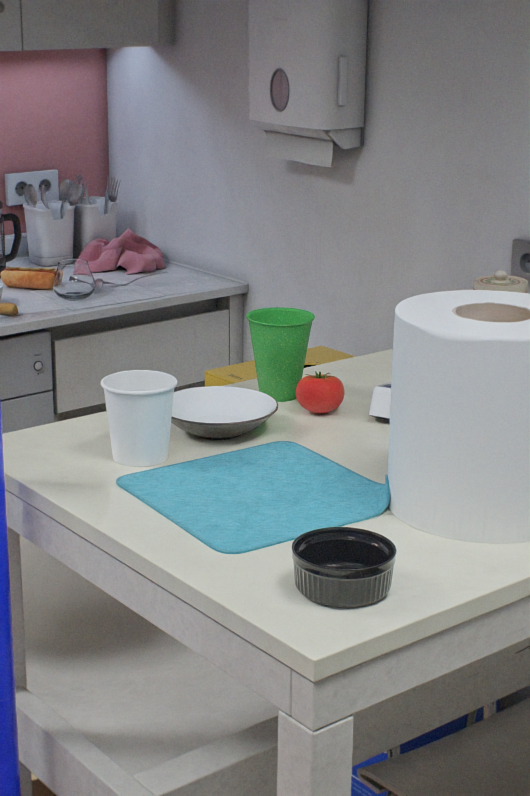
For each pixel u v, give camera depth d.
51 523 1.355
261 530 1.267
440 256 2.789
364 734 1.542
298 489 1.368
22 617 1.552
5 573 1.404
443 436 1.233
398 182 2.844
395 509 1.307
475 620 1.154
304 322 1.613
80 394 3.094
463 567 1.198
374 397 1.581
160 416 1.419
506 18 2.540
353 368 1.796
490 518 1.241
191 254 3.476
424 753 1.600
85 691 1.780
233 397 1.592
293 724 1.077
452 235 2.751
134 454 1.426
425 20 2.700
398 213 2.861
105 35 3.221
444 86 2.693
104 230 3.542
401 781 1.530
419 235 2.824
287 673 1.071
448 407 1.223
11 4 3.045
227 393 1.596
